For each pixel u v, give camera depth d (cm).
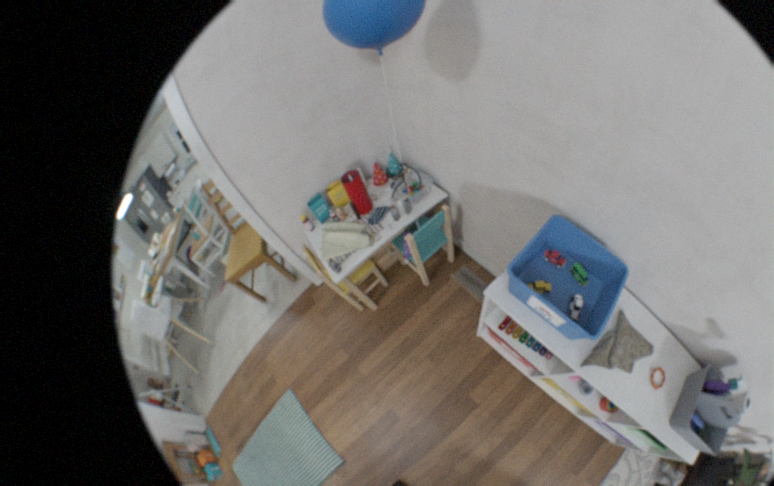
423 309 136.0
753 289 26.7
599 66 30.2
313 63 48.1
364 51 60.4
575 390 81.2
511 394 114.1
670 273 52.0
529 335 92.7
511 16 30.5
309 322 126.6
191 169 123.5
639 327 62.6
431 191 114.1
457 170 98.9
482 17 34.3
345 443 92.8
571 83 38.5
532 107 51.6
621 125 38.0
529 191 77.6
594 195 58.6
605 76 31.3
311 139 76.0
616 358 55.3
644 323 63.2
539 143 59.7
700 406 40.0
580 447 96.7
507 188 84.8
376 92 83.9
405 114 92.2
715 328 43.8
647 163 39.4
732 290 33.9
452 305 138.0
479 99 60.9
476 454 96.9
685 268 46.4
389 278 144.8
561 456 94.8
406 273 146.9
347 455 89.0
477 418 107.3
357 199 95.7
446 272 148.2
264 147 57.8
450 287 143.4
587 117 43.0
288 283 138.9
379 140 108.7
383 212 104.7
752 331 29.3
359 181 90.2
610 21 18.9
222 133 35.0
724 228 30.0
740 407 25.4
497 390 115.2
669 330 63.4
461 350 125.5
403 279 144.8
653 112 29.5
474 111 66.4
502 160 75.8
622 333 58.7
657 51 17.7
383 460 90.9
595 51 27.7
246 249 100.4
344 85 68.3
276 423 87.8
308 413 97.8
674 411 46.0
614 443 90.8
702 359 53.5
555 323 58.7
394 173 119.5
